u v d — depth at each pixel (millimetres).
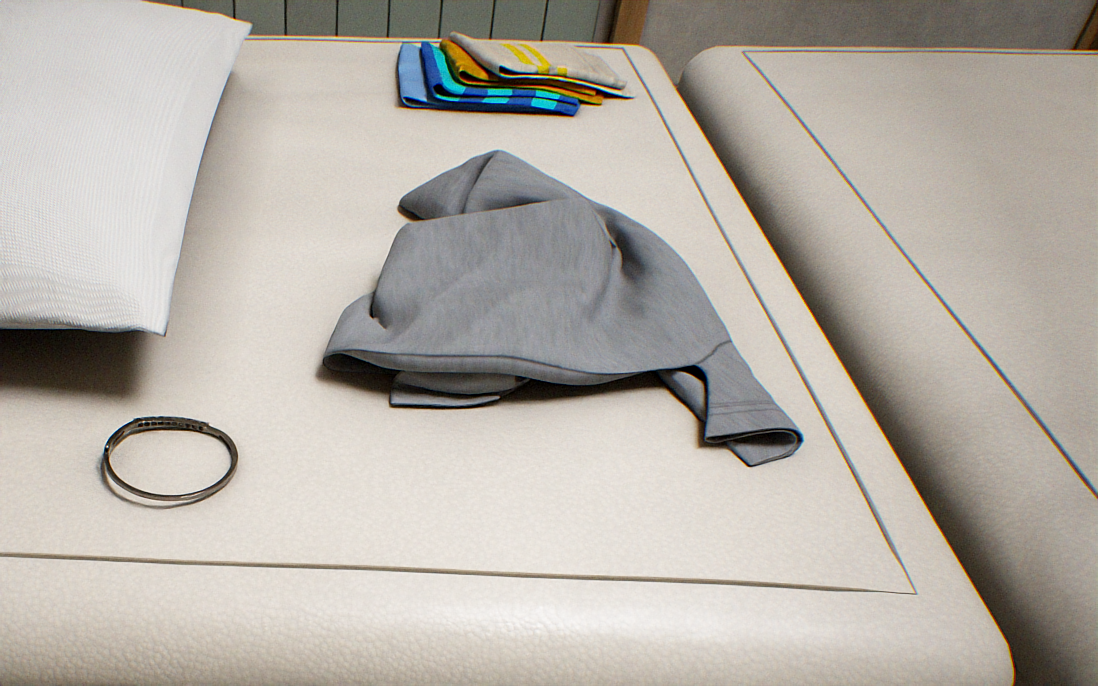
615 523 413
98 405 470
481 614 382
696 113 830
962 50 842
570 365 461
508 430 456
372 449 446
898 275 568
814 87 777
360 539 406
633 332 496
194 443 449
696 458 443
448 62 785
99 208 472
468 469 436
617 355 484
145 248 469
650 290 509
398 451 445
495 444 448
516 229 515
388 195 633
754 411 447
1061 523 422
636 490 427
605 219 556
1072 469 443
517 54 775
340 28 1839
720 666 375
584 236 516
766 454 442
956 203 629
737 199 644
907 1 1731
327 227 600
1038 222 609
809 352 509
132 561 398
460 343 459
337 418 462
